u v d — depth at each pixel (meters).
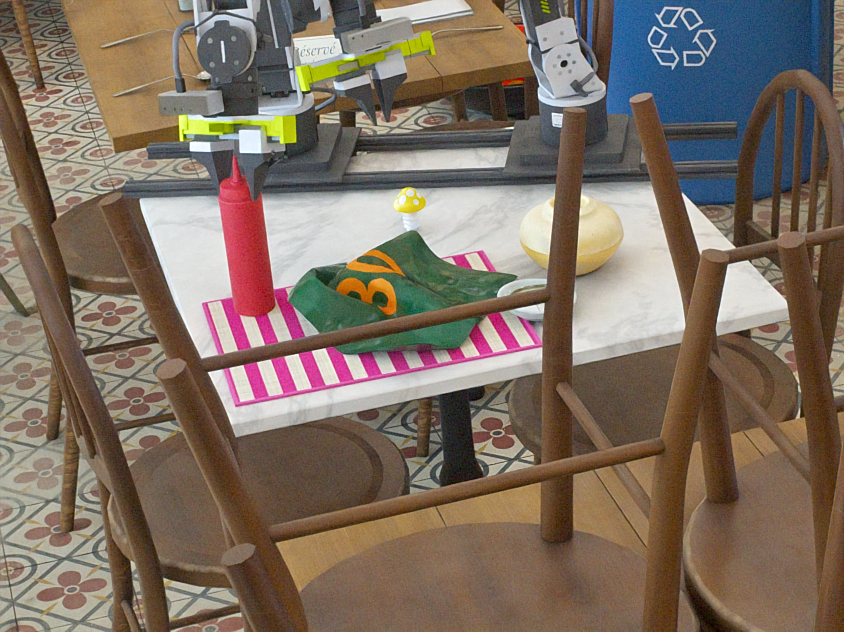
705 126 3.006
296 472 2.871
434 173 2.944
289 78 2.936
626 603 1.974
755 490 2.125
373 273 2.598
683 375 1.684
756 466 2.165
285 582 1.672
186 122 2.624
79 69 5.764
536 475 1.698
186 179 3.008
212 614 3.092
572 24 2.866
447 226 2.834
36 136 5.347
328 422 2.984
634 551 2.058
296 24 2.753
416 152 3.070
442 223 2.844
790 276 1.661
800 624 1.917
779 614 1.934
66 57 5.864
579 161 1.938
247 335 2.599
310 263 2.772
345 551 2.159
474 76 3.353
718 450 2.084
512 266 2.709
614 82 4.575
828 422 1.745
